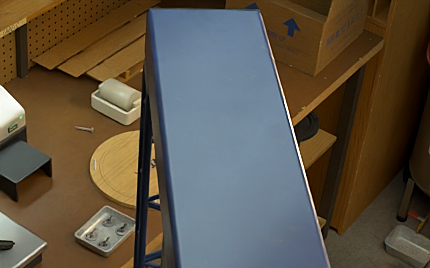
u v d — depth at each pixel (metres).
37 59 2.673
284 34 2.760
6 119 2.305
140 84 2.679
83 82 2.665
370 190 3.625
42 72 2.686
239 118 0.872
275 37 2.783
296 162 0.831
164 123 0.858
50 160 2.319
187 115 0.869
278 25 2.755
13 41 2.579
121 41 2.774
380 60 3.068
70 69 2.648
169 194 0.789
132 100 2.531
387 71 3.150
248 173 0.815
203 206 0.779
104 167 2.381
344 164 3.380
